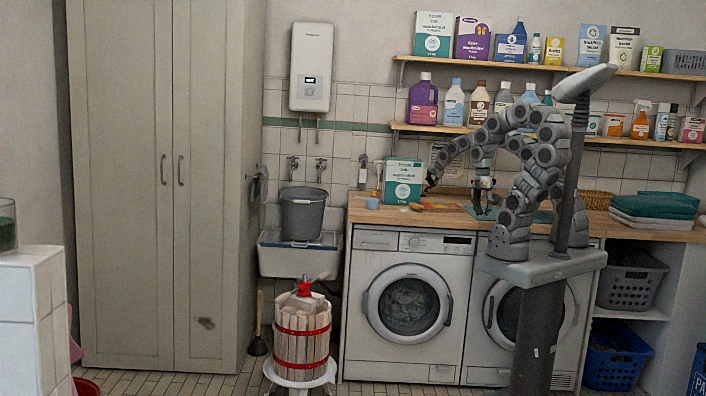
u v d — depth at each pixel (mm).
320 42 2896
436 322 2669
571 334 2741
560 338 2696
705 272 2672
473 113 2939
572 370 2784
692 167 3167
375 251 2628
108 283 2651
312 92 2935
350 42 3013
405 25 3000
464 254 2634
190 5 2388
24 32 2219
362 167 3098
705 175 3049
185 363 2741
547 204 3084
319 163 3079
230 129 2498
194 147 2520
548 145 1942
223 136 2512
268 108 3075
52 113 2469
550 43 2860
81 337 2700
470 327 2722
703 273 2673
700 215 3071
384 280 2613
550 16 3006
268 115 3083
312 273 2930
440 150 2841
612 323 3220
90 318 2679
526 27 3015
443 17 2820
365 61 3037
